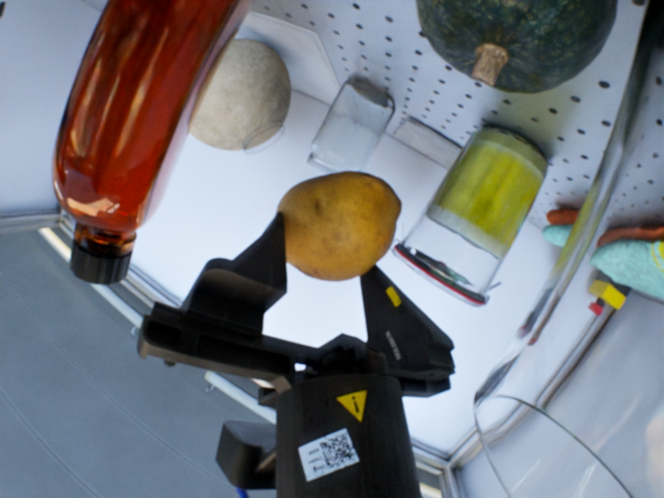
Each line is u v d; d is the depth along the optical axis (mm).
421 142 398
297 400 97
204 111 283
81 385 1141
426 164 485
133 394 1295
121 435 1062
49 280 1546
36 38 364
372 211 149
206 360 87
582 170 189
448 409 553
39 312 1304
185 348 84
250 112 298
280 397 105
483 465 484
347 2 160
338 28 202
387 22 162
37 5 326
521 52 71
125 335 1608
